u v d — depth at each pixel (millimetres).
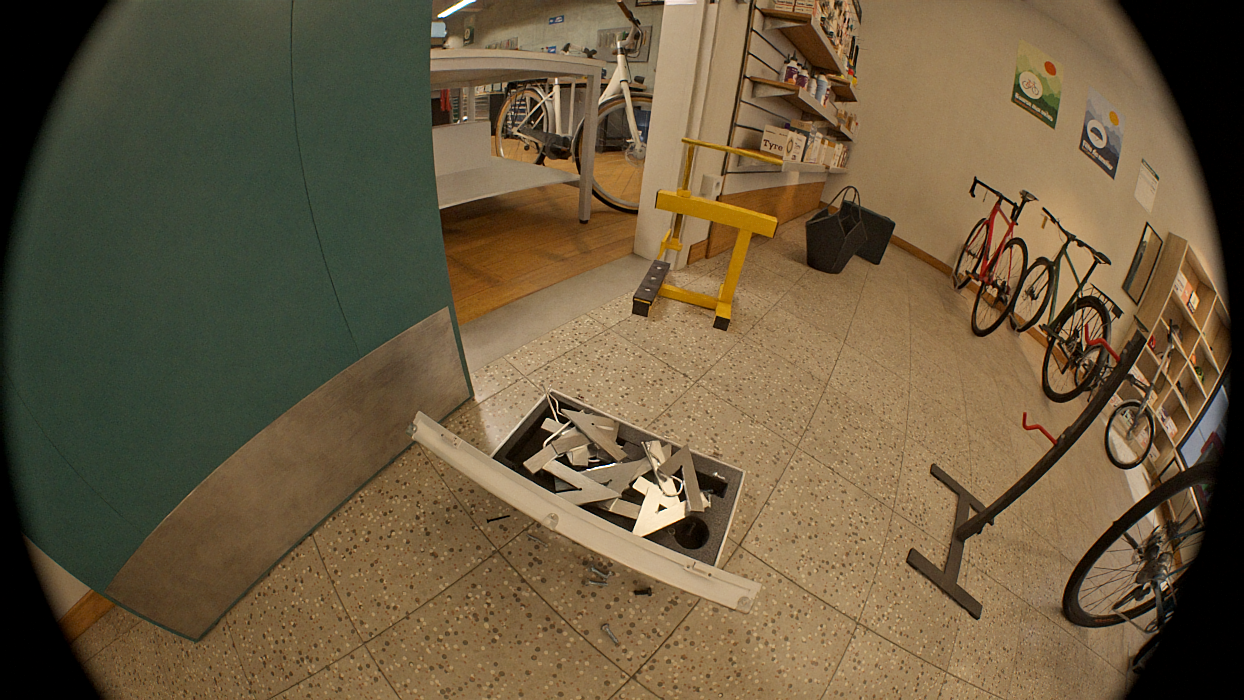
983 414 851
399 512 528
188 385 210
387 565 447
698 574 279
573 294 1140
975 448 725
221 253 216
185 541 193
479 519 550
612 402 797
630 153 1780
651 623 441
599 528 314
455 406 712
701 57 839
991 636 281
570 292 1148
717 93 950
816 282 1461
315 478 433
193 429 221
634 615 450
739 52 899
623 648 407
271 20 123
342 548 445
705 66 850
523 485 339
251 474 316
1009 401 927
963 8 825
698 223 1311
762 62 1000
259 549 331
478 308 1036
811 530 569
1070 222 1019
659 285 1126
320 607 349
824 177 2623
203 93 108
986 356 1204
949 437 763
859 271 1706
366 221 384
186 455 211
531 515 323
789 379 913
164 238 139
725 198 1310
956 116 1521
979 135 1441
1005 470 643
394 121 343
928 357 1099
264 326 300
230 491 281
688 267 1387
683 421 771
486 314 1015
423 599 420
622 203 1832
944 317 1460
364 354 467
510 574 483
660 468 574
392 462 604
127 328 115
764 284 1356
